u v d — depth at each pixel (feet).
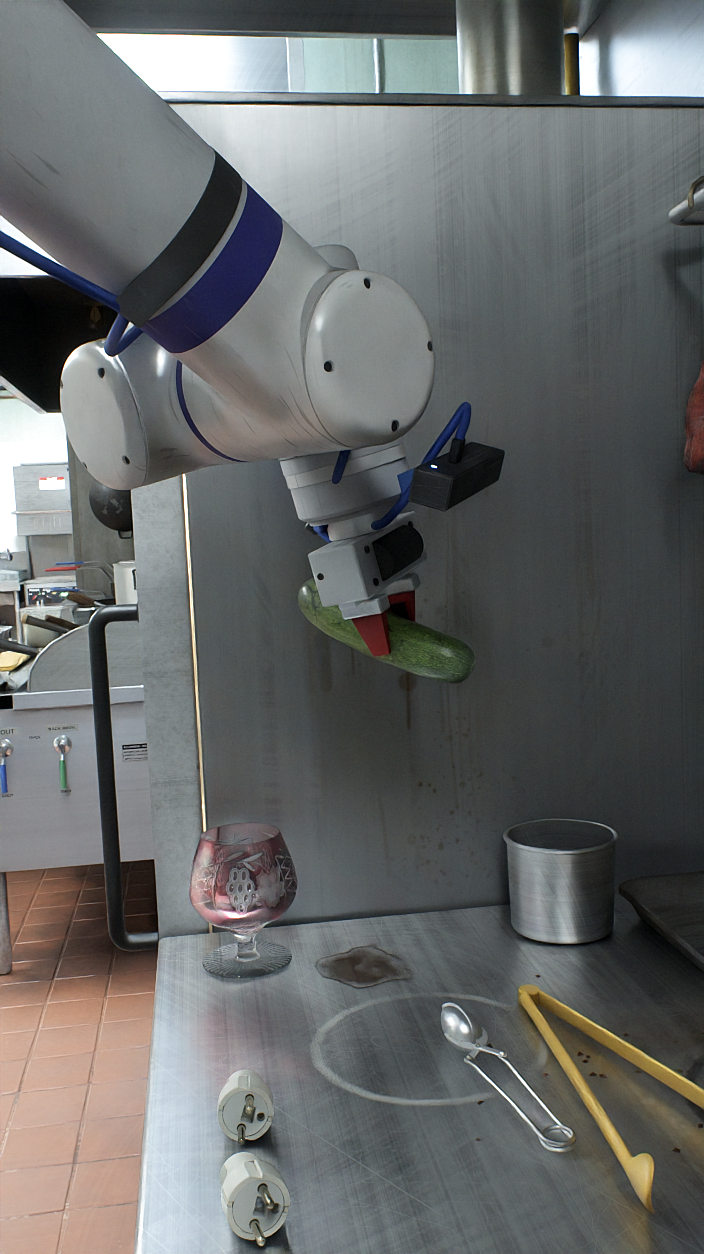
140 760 10.200
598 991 2.922
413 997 2.934
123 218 1.750
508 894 3.651
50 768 10.092
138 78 1.760
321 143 3.348
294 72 9.758
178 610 3.423
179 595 3.419
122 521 20.681
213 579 3.417
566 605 3.591
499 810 3.620
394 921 3.503
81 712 10.088
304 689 3.490
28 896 12.526
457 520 3.513
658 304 3.547
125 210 1.743
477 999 2.905
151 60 9.614
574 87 6.027
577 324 3.514
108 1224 6.515
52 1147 7.360
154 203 1.755
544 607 3.581
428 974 3.079
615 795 3.675
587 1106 2.276
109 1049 8.724
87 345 2.326
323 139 3.348
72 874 13.271
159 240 1.785
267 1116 2.273
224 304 1.879
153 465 2.345
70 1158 7.222
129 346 2.316
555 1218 1.987
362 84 9.861
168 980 3.124
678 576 3.639
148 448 2.302
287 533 3.438
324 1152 2.229
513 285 3.473
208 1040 2.740
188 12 5.836
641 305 3.539
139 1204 2.099
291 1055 2.643
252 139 3.318
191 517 3.391
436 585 3.522
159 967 3.227
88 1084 8.195
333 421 1.996
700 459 3.121
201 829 3.501
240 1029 2.792
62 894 12.548
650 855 3.712
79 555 20.840
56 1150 7.323
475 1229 1.966
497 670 3.577
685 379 3.582
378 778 3.551
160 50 9.617
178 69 9.653
